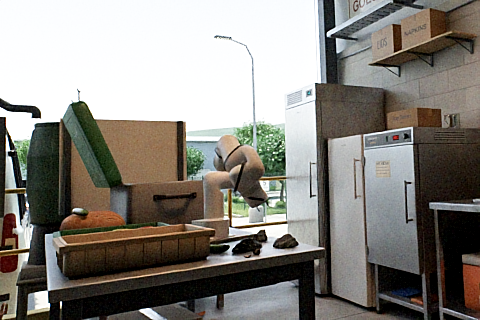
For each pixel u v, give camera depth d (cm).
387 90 494.8
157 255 152.4
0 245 465.6
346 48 580.6
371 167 382.6
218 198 207.1
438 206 323.1
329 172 443.1
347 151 416.1
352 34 569.0
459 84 407.1
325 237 443.6
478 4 390.3
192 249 158.5
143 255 150.0
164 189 237.3
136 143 305.0
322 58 572.3
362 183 395.7
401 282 408.9
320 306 413.1
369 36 538.3
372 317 375.7
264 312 404.0
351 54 550.4
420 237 335.2
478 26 389.9
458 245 354.4
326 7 572.5
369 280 391.3
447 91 419.3
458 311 315.1
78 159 287.5
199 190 246.6
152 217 233.4
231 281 157.3
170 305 268.2
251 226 518.2
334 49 573.8
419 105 451.2
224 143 185.5
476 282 315.3
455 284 410.3
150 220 232.8
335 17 603.3
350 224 410.9
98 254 143.3
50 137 377.3
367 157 387.6
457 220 356.0
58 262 152.6
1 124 395.0
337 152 430.8
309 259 168.7
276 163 2386.9
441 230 329.7
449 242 349.8
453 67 413.4
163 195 233.9
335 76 571.4
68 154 282.5
